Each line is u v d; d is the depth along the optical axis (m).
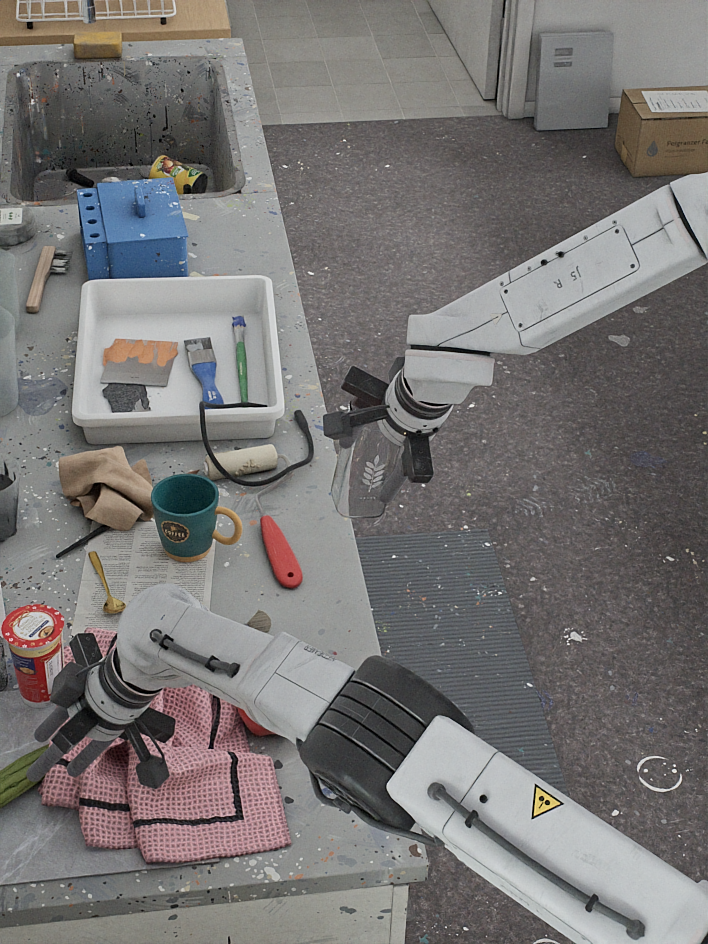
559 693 3.082
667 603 3.298
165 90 3.293
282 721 1.206
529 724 3.003
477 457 3.680
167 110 3.319
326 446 2.219
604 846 1.072
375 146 4.944
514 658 3.143
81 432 2.230
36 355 2.380
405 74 5.381
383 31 5.672
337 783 1.141
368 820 1.150
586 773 2.921
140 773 1.554
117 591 1.968
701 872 2.749
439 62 5.472
